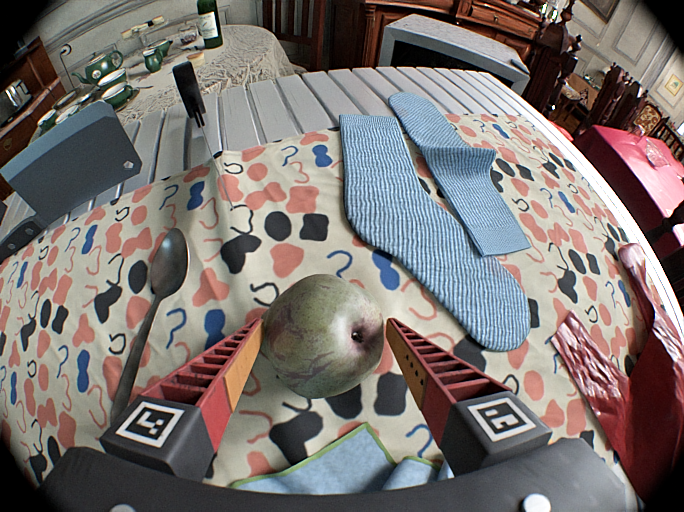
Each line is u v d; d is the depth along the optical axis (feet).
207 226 0.750
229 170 0.843
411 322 0.647
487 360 0.611
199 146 0.943
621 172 2.015
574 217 0.919
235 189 0.809
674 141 5.359
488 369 0.599
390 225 0.777
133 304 0.606
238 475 0.437
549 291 0.725
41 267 0.606
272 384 0.545
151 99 1.740
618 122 3.962
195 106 0.910
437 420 0.242
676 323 0.678
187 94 0.835
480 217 0.827
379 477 0.458
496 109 1.321
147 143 0.958
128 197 0.792
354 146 0.949
